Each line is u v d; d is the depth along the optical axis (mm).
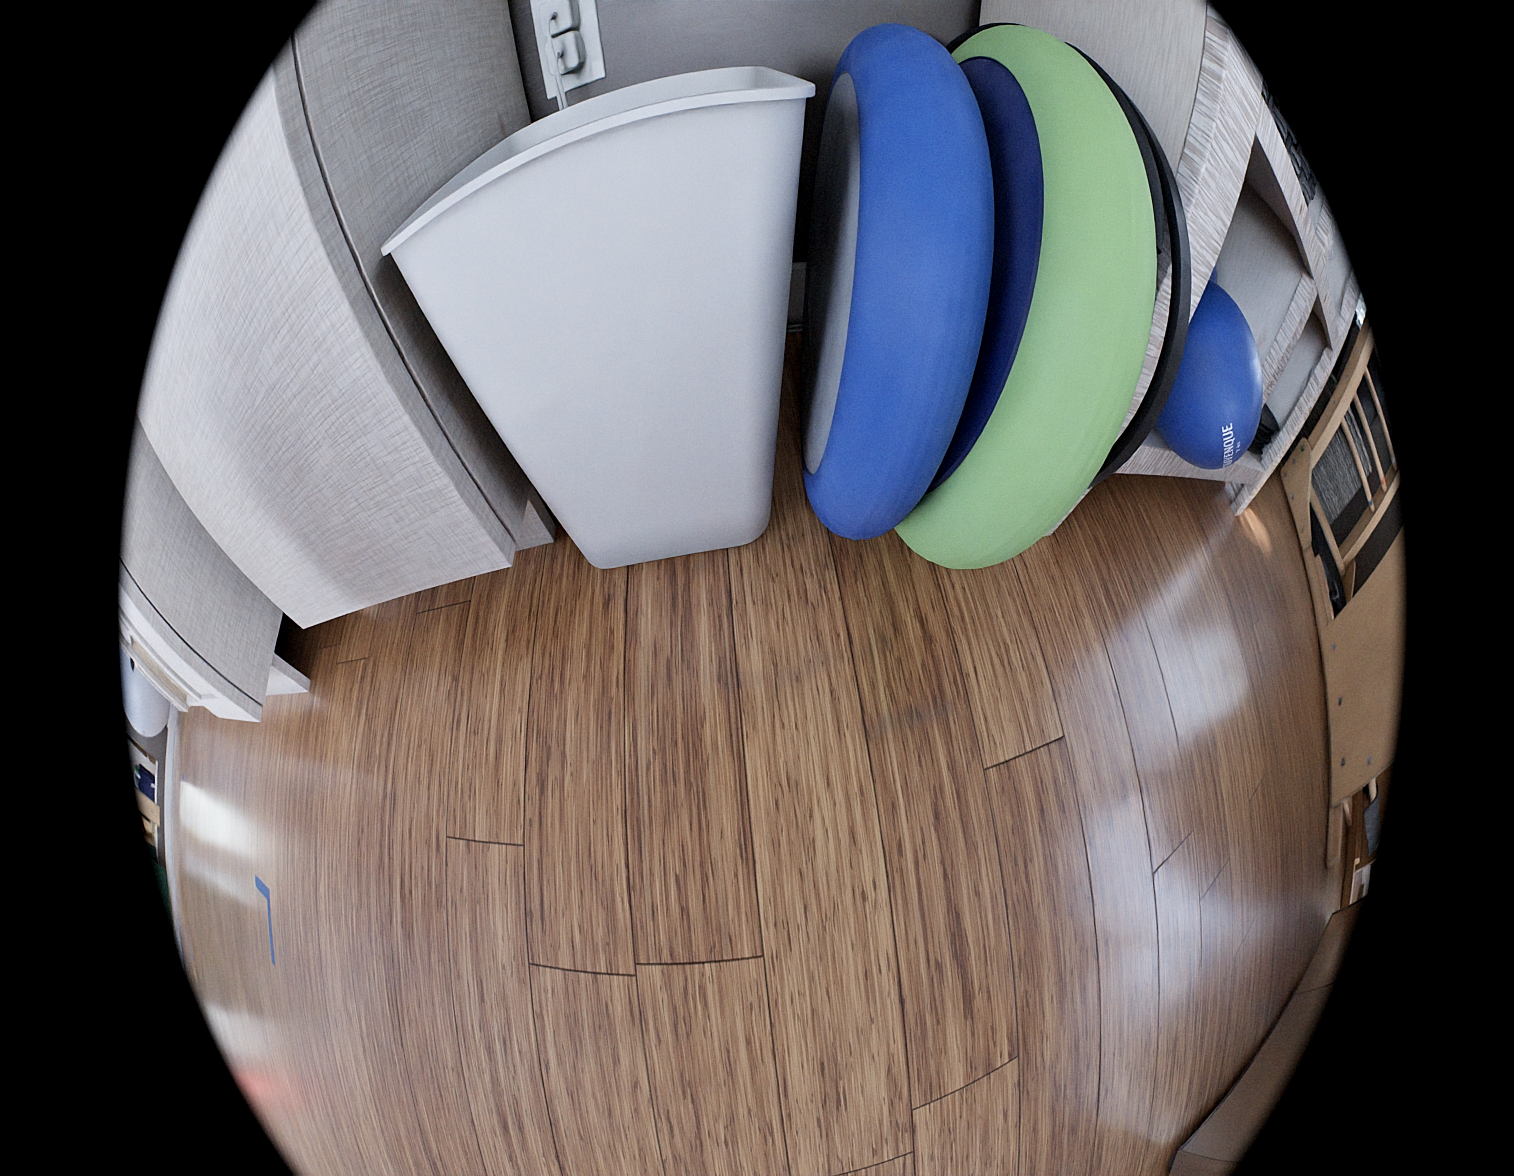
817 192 261
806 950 240
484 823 270
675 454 260
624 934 244
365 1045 149
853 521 241
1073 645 317
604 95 207
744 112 108
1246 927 142
